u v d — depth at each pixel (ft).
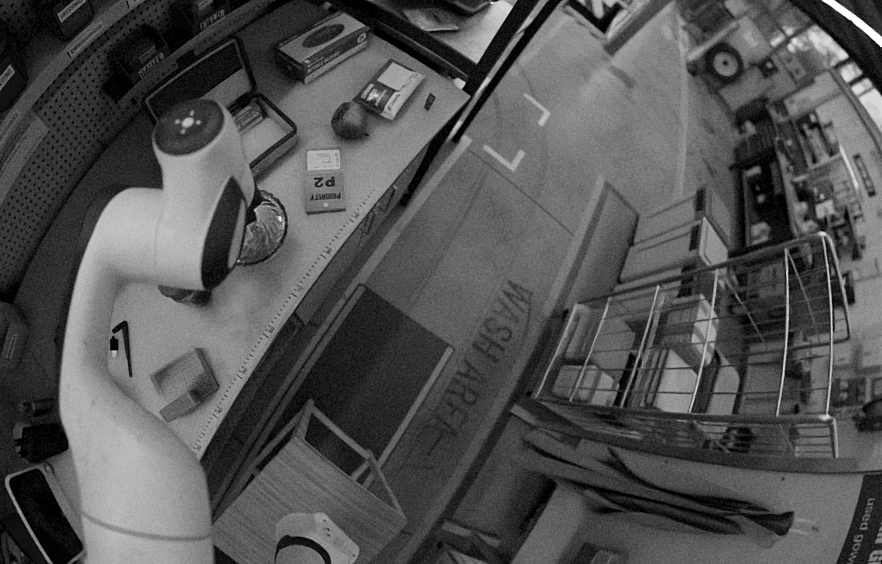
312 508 2.255
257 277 2.052
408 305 5.394
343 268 4.360
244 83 1.957
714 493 1.880
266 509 2.126
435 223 5.833
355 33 2.419
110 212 0.675
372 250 5.382
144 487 0.419
